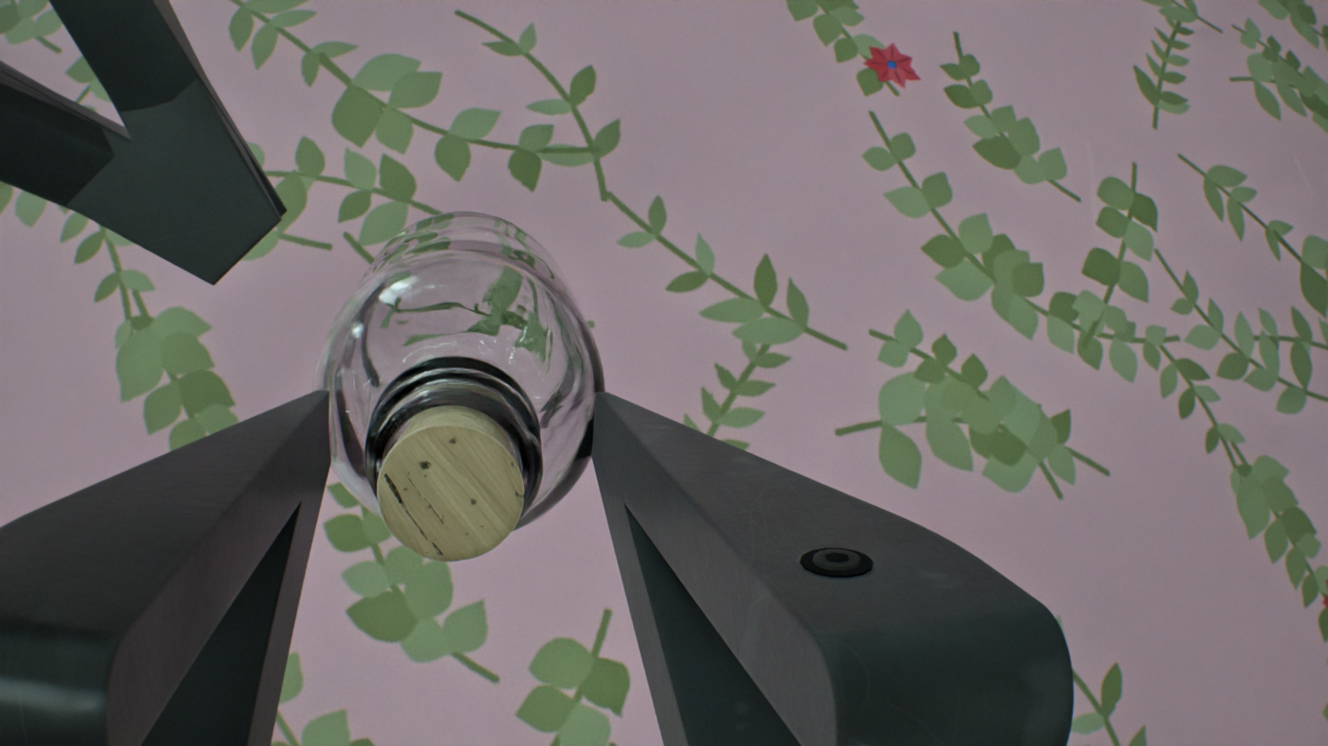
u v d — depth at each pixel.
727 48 0.405
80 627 0.068
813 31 0.416
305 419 0.125
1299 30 0.481
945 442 0.360
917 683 0.074
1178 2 0.467
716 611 0.098
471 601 0.317
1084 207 0.407
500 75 0.385
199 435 0.321
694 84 0.397
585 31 0.398
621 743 0.309
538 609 0.319
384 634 0.309
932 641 0.076
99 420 0.316
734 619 0.093
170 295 0.335
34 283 0.328
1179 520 0.365
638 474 0.124
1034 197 0.404
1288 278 0.416
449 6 0.393
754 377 0.358
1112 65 0.440
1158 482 0.369
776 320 0.367
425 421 0.114
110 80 0.103
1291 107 0.457
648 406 0.348
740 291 0.368
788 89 0.403
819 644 0.076
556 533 0.329
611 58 0.395
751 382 0.357
